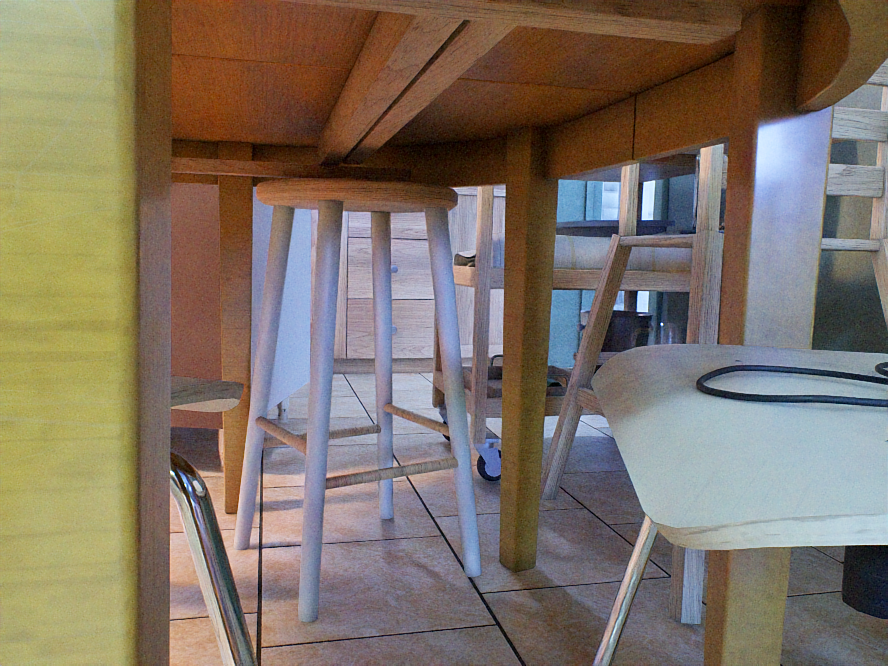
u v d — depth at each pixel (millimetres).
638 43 671
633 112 882
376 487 1614
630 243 1356
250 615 1036
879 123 1188
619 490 1638
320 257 1030
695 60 723
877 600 278
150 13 159
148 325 162
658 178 1951
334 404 2474
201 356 1610
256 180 1394
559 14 368
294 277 2032
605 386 506
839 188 1183
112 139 142
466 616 1050
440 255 1135
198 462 1767
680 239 1192
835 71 468
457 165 1291
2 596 148
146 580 165
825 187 575
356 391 2716
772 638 619
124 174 144
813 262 582
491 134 1199
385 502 1409
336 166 1234
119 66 141
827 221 1512
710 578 658
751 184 579
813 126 570
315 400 1024
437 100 944
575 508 1517
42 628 150
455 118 1066
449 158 1300
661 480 288
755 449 281
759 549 611
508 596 1115
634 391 447
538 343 1163
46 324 143
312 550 1020
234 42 702
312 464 1023
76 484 148
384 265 1301
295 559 1228
